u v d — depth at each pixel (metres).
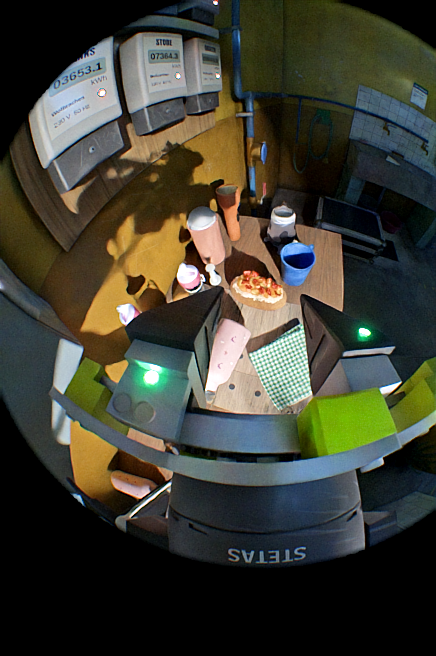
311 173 1.830
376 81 0.637
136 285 0.327
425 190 1.040
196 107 0.259
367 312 1.243
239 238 0.543
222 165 0.584
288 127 1.412
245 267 0.488
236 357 0.320
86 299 0.197
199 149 0.412
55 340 0.067
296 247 0.432
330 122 1.171
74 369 0.083
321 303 0.095
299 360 0.348
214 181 0.566
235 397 0.318
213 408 0.303
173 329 0.051
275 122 1.175
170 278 0.457
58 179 0.079
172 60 0.101
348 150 1.393
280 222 0.431
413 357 1.012
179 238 0.461
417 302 1.265
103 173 0.163
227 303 0.431
